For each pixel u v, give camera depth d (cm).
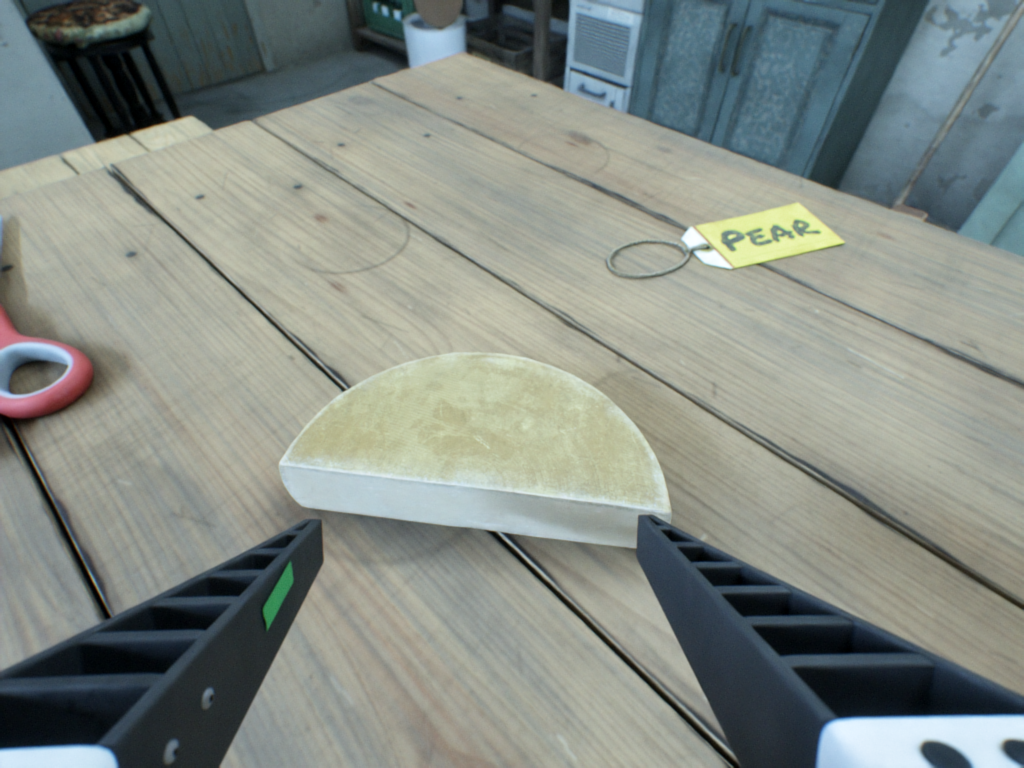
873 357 26.9
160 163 39.8
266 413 24.5
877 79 167.6
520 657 17.8
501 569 19.8
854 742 6.3
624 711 16.8
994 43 146.5
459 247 33.0
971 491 21.9
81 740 7.3
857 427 24.0
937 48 167.7
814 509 21.4
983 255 32.4
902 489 22.0
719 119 181.9
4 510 21.4
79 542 20.5
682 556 11.5
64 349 25.7
